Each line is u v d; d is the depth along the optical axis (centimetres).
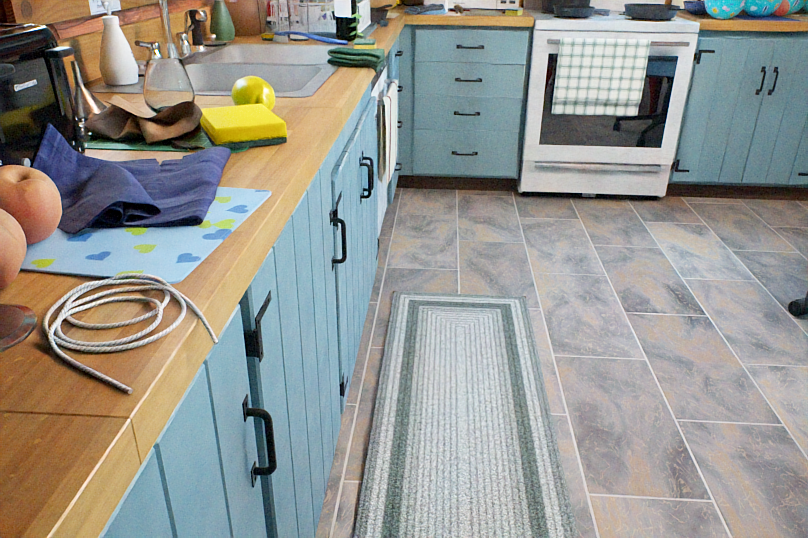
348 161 159.3
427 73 324.6
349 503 156.7
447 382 199.6
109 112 109.5
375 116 216.1
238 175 91.5
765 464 170.3
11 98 78.0
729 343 222.6
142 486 52.2
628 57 304.9
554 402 192.5
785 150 330.5
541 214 328.4
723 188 350.5
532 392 195.3
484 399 192.4
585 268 273.5
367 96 210.7
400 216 323.7
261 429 90.0
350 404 190.8
